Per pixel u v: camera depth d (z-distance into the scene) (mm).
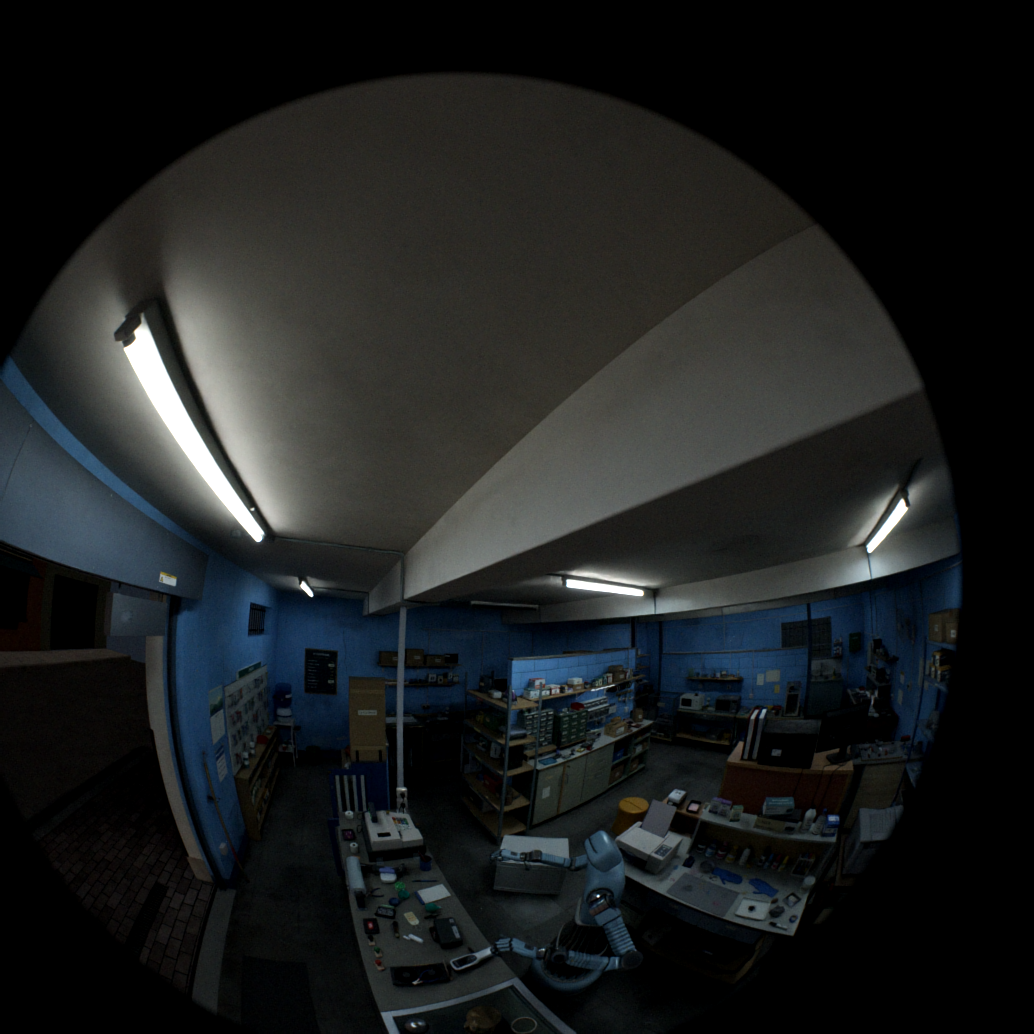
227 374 343
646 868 851
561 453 484
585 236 153
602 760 2905
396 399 499
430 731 3953
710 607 2056
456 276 243
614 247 156
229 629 2016
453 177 93
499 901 1289
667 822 1071
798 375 93
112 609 518
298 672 4006
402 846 1163
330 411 516
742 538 1026
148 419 357
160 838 792
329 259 191
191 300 158
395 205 128
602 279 212
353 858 935
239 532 1239
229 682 1948
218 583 1757
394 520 1162
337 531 1297
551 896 1273
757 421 160
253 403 443
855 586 1330
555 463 500
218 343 266
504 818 2500
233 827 1289
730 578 1877
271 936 505
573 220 134
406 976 289
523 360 393
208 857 805
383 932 542
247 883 924
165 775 899
